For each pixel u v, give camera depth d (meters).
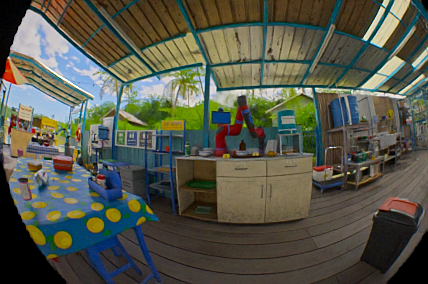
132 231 0.822
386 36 0.807
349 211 0.902
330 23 1.186
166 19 1.451
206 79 2.185
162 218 1.268
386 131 2.064
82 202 0.231
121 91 2.636
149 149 2.193
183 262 0.594
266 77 2.997
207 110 2.079
